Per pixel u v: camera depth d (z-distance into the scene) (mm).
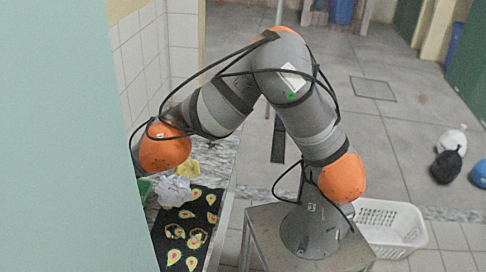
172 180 1357
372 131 3289
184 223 1198
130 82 1373
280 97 614
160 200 1268
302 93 608
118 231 496
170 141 774
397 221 2168
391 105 3791
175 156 791
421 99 3995
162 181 1294
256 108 3513
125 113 1367
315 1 5833
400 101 3899
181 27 1684
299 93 606
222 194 1338
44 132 291
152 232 1150
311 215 1004
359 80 4297
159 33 1623
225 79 709
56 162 317
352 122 3407
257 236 1146
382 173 2746
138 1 1324
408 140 3193
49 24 273
